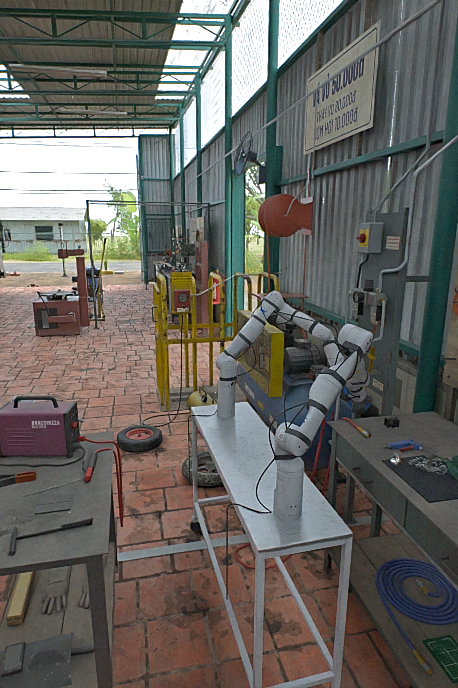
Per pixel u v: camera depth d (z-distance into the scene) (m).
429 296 2.354
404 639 1.804
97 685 1.619
